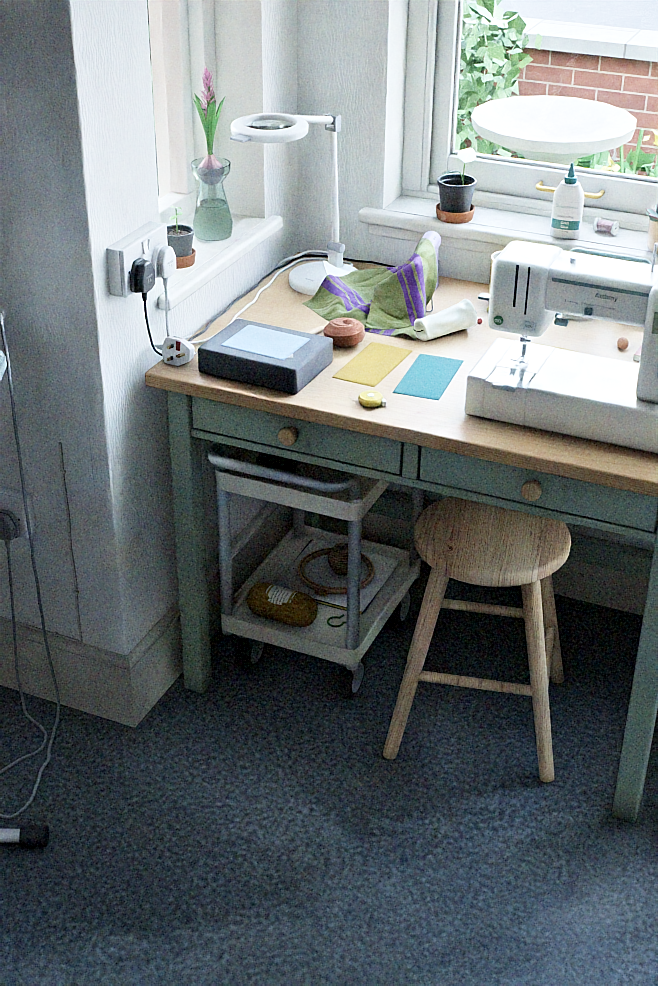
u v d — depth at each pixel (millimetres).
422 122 2856
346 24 2714
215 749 2687
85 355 2348
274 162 2801
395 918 2329
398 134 2860
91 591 2626
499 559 2466
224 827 2507
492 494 2310
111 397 2401
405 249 2900
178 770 2635
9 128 2186
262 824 2515
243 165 2778
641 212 2778
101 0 2106
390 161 2851
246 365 2389
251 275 2818
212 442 2822
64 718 2762
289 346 2422
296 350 2412
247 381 2404
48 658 2731
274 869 2421
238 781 2611
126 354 2416
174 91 2665
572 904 2359
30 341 2384
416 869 2424
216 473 2606
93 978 2217
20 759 2650
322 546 3022
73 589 2644
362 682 2868
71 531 2569
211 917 2327
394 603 2849
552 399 2227
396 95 2800
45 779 2611
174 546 2764
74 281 2281
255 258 2818
